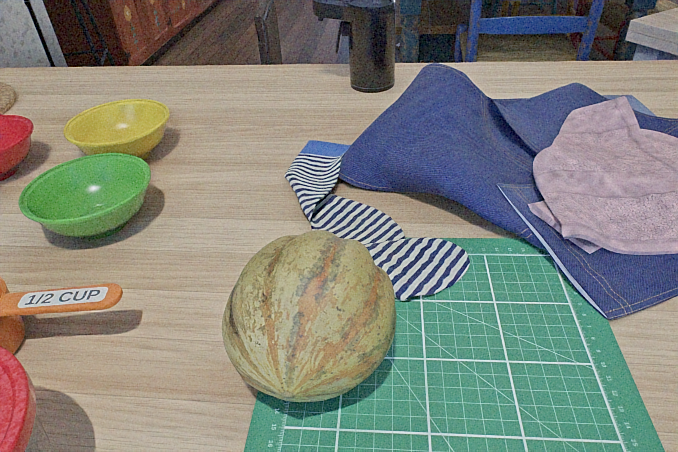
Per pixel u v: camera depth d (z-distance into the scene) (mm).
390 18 607
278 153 542
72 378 325
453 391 301
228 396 309
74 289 331
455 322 343
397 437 280
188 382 318
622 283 362
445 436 279
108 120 566
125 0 2859
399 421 287
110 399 311
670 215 392
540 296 357
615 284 361
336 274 258
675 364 311
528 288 364
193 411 302
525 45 1935
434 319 346
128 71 761
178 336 348
